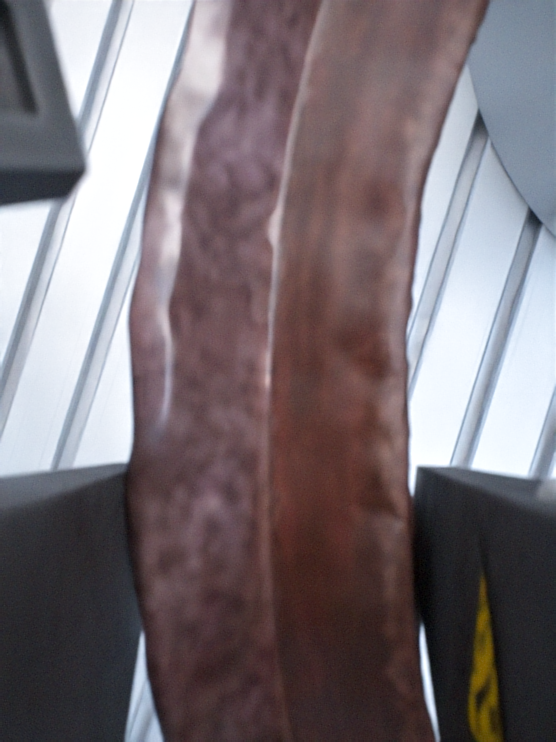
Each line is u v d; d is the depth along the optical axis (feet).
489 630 0.264
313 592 0.366
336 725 0.368
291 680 0.374
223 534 0.362
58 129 0.194
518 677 0.236
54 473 0.330
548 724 0.210
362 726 0.362
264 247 0.370
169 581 0.348
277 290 0.373
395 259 0.352
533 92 1.115
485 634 0.269
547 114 1.104
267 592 0.373
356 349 0.358
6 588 0.201
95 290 1.391
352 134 0.363
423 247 1.381
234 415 0.363
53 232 1.434
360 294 0.358
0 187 0.189
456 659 0.319
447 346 1.379
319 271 0.366
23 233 1.395
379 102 0.362
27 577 0.217
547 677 0.211
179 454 0.344
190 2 1.394
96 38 1.396
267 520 0.374
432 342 1.379
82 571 0.276
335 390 0.362
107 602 0.315
